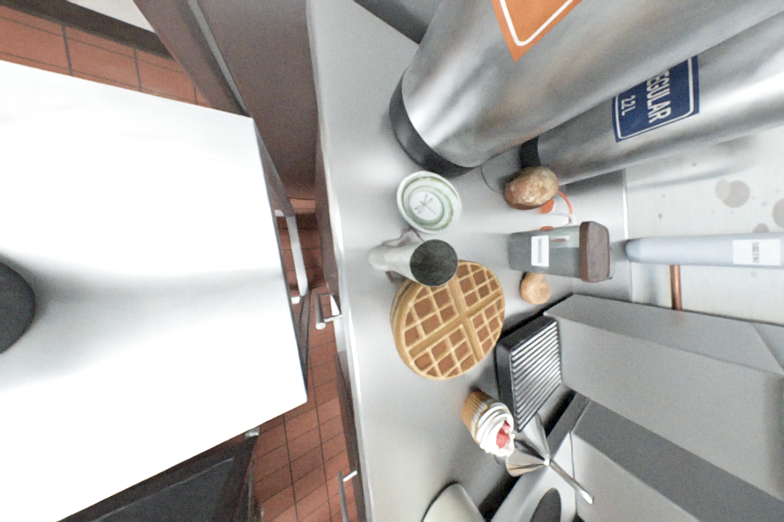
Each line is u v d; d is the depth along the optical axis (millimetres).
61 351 162
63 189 164
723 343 221
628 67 94
